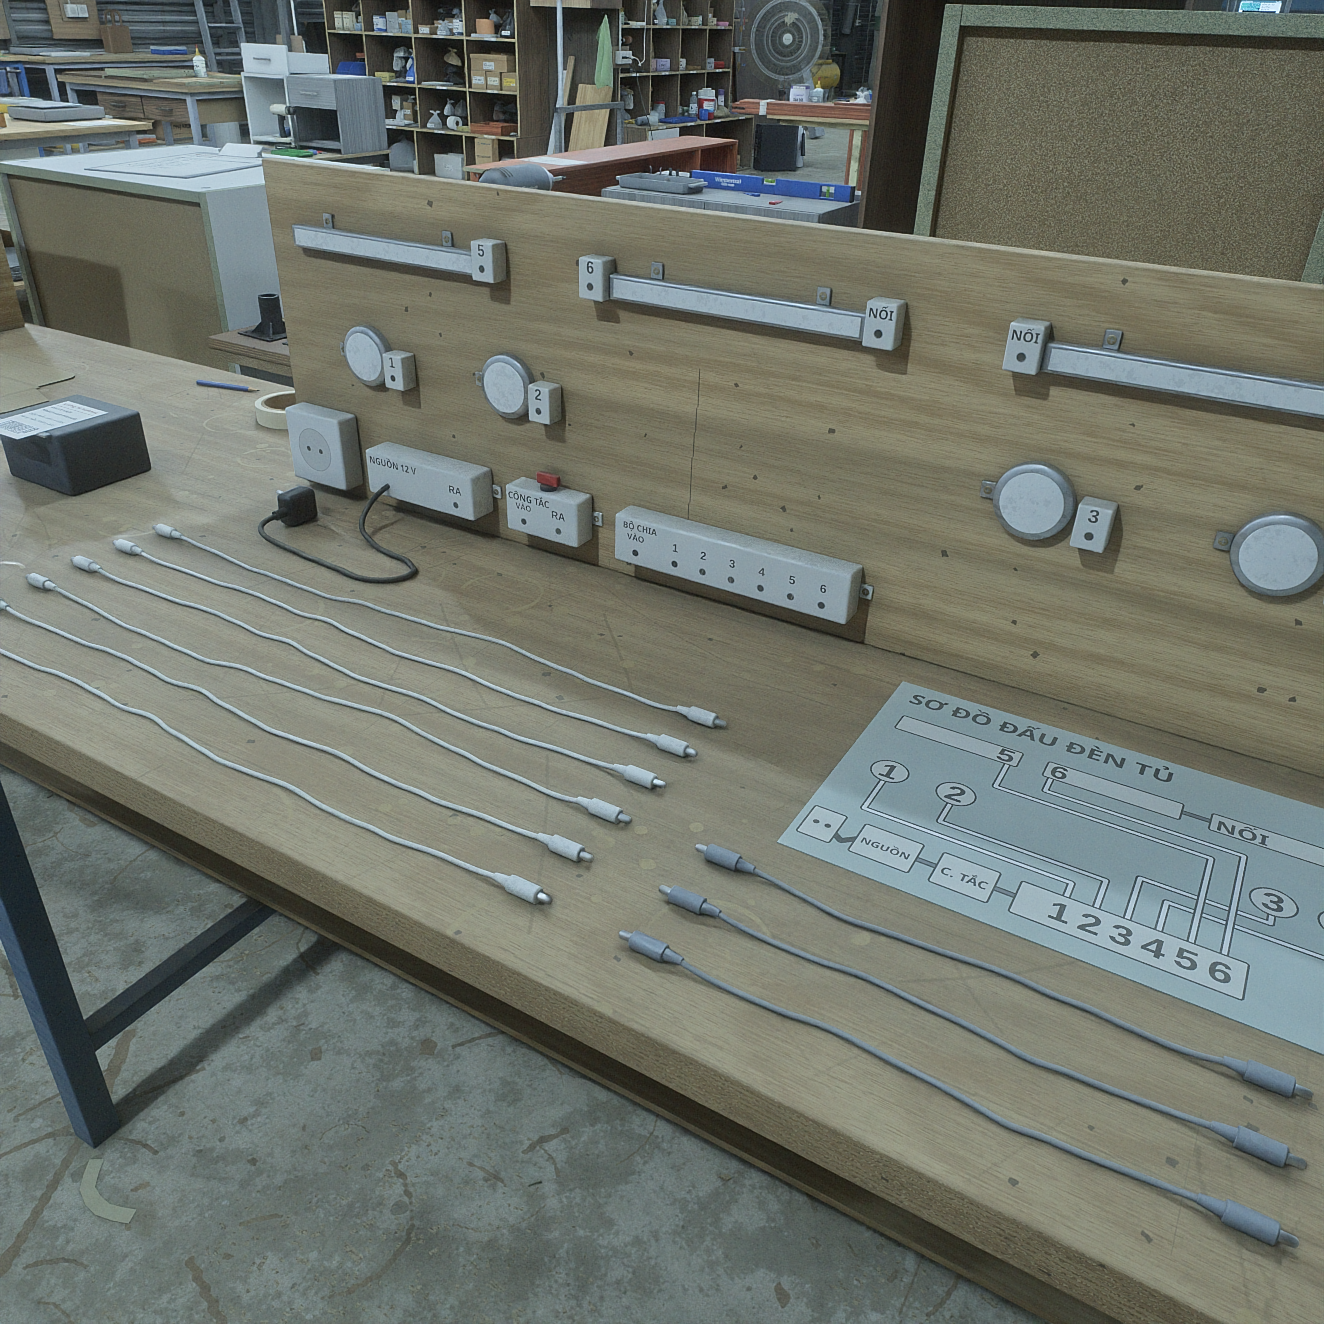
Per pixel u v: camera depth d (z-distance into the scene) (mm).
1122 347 806
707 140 6674
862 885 744
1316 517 789
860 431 940
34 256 2185
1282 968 688
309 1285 1276
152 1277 1278
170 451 1412
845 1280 1299
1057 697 953
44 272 2191
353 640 1009
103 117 4856
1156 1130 585
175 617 1036
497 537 1213
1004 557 923
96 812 1727
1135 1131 585
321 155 6833
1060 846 784
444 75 9301
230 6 10065
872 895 736
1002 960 688
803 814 807
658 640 1025
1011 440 877
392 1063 1546
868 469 952
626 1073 1324
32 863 1878
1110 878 756
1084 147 1088
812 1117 587
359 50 9636
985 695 958
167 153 2291
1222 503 817
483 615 1057
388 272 1132
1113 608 894
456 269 1069
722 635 1037
